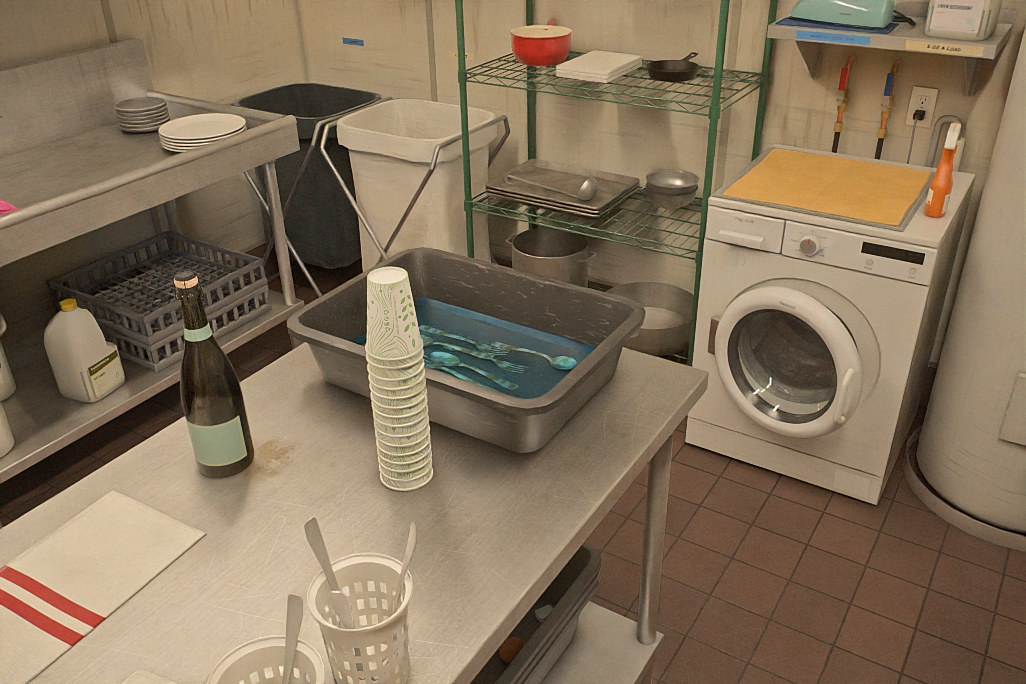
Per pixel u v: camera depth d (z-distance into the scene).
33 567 1.190
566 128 3.332
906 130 2.693
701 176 3.121
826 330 2.294
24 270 3.064
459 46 2.884
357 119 3.389
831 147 2.835
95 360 2.658
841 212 2.322
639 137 3.185
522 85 3.355
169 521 1.265
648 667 1.875
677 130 3.095
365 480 1.341
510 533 1.234
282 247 3.113
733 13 2.817
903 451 2.834
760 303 2.414
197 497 1.315
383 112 3.503
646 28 2.996
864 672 2.106
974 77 2.530
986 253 2.281
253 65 3.669
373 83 3.745
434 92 3.590
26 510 2.673
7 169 2.733
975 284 2.339
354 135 3.218
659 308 3.369
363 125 3.422
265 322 3.121
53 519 1.279
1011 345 2.261
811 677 2.097
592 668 1.845
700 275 2.771
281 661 0.920
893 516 2.572
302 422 1.475
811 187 2.484
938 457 2.573
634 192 3.267
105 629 1.100
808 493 2.667
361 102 3.688
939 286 2.481
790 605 2.290
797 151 2.752
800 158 2.696
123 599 1.140
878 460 2.522
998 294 2.257
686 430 2.851
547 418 1.355
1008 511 2.437
